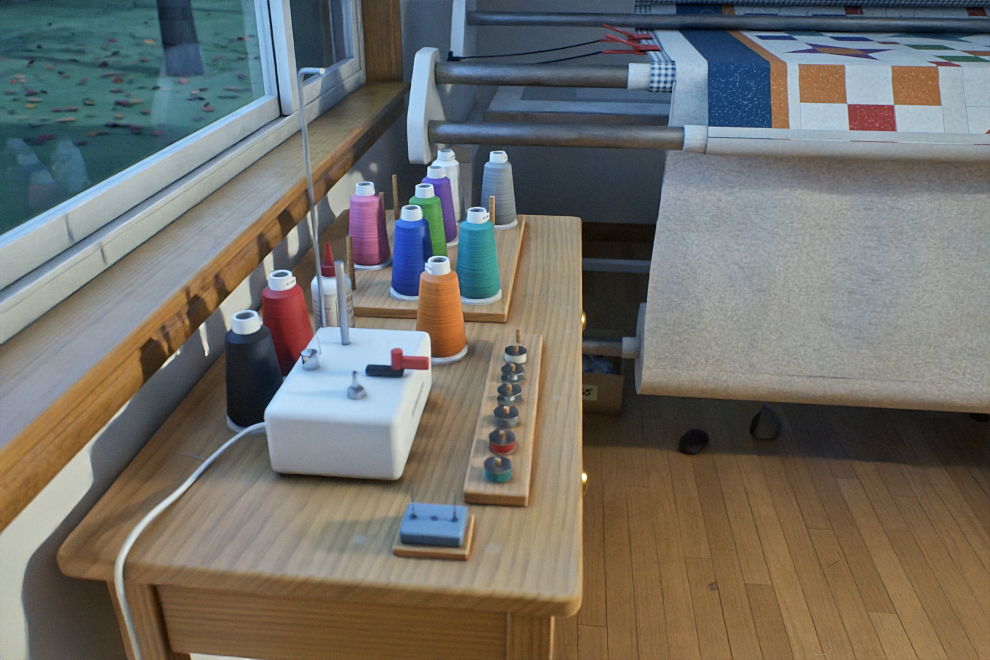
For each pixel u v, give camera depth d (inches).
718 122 55.33
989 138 53.37
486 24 75.32
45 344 26.58
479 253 39.04
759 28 72.98
